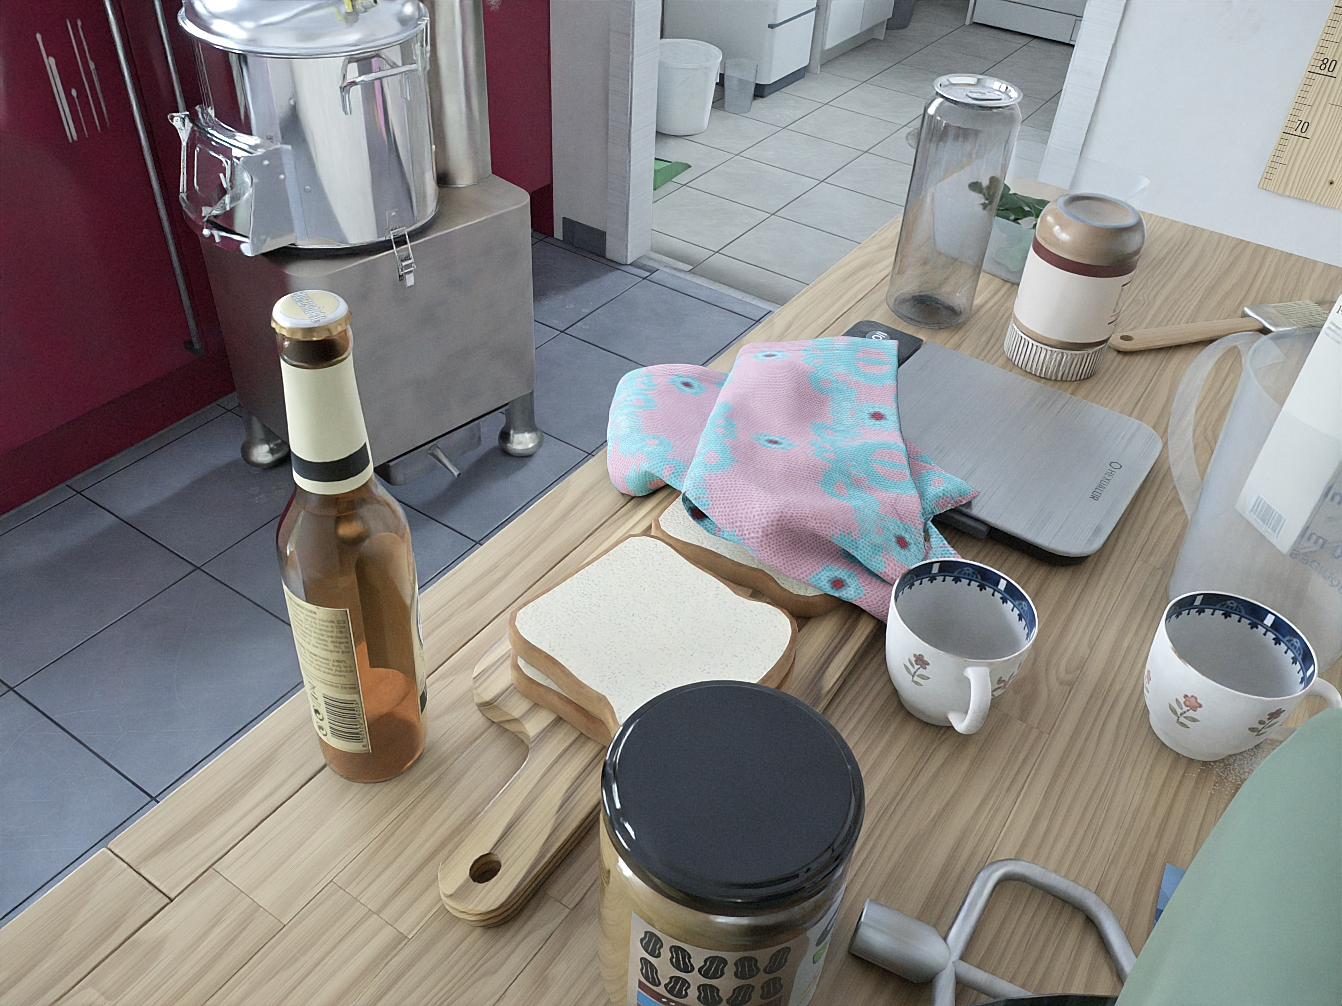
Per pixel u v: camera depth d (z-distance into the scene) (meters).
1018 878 0.455
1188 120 1.906
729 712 0.369
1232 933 0.123
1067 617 0.591
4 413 1.791
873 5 4.188
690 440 0.644
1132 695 0.550
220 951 0.420
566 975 0.421
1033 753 0.518
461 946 0.427
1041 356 0.770
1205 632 0.535
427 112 1.664
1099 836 0.484
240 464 2.082
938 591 0.540
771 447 0.609
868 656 0.560
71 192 1.741
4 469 1.890
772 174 3.307
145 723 1.605
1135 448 0.681
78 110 1.699
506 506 2.034
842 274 0.883
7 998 0.402
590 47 2.523
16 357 1.771
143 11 1.724
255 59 1.463
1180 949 0.130
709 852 0.328
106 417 2.020
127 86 1.710
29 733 1.579
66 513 1.946
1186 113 1.902
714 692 0.376
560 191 2.802
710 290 2.723
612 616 0.515
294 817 0.467
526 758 0.498
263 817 0.466
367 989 0.412
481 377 1.951
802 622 0.556
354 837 0.462
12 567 1.835
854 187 3.268
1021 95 0.726
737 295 2.707
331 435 0.372
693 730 0.363
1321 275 0.934
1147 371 0.794
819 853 0.330
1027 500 0.634
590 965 0.425
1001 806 0.493
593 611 0.517
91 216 1.785
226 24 1.451
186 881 0.442
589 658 0.494
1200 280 0.913
